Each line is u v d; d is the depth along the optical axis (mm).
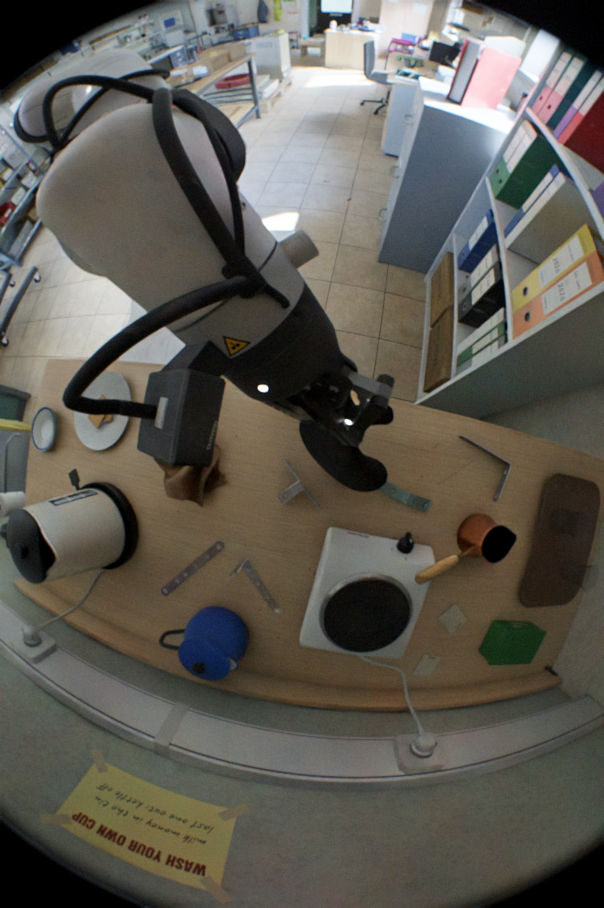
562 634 489
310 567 496
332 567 438
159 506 498
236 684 440
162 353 663
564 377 616
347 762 278
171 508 498
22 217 1235
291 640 492
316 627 435
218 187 80
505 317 674
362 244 1432
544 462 500
